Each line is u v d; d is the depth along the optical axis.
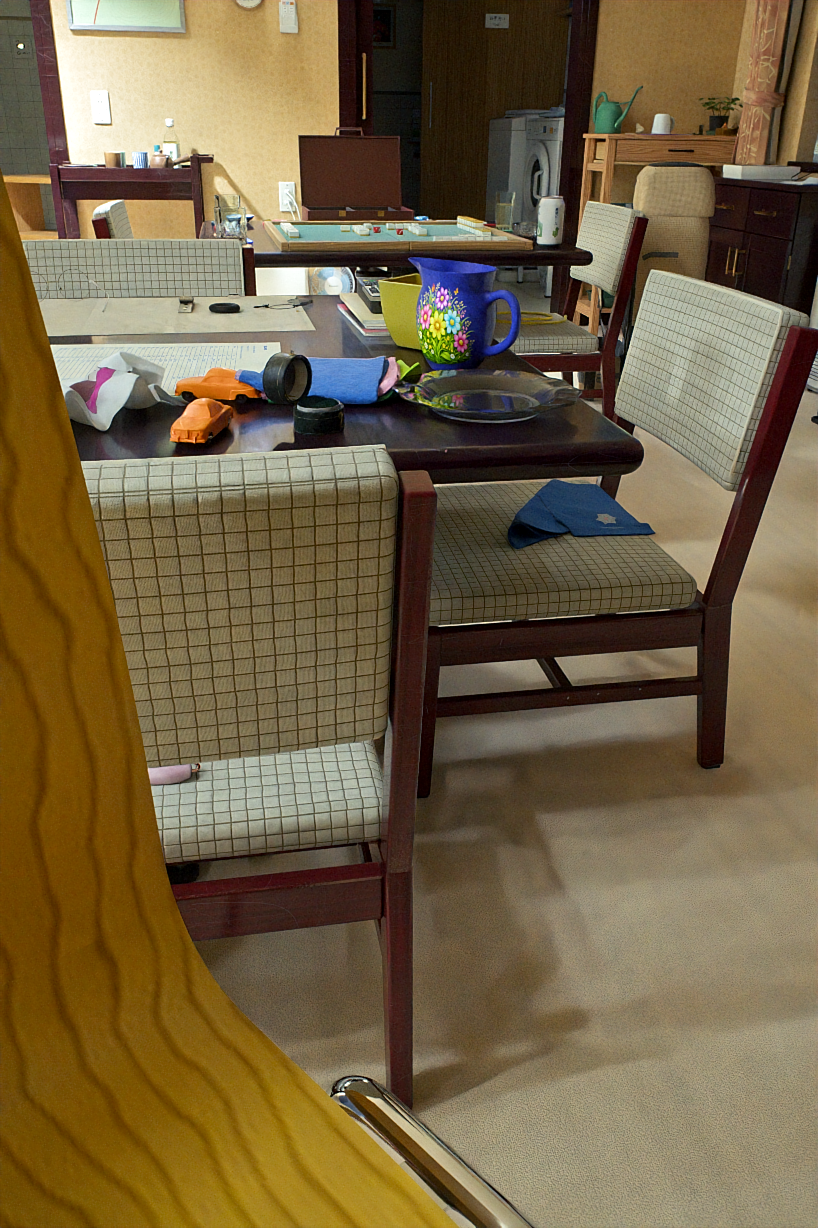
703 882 1.244
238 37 4.083
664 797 1.403
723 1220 0.857
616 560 1.371
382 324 1.459
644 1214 0.861
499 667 1.737
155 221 4.330
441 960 1.121
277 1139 0.459
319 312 1.612
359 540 0.652
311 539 0.641
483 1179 0.437
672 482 2.676
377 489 0.634
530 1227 0.413
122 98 4.108
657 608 1.338
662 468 2.787
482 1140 0.922
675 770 1.463
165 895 0.545
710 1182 0.888
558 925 1.173
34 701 0.462
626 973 1.108
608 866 1.269
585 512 1.515
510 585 1.298
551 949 1.139
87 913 0.519
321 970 1.105
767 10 3.870
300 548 0.643
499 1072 0.989
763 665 1.757
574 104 4.400
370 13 4.162
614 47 4.333
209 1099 0.483
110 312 1.579
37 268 1.838
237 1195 0.433
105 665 0.477
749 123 4.058
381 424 1.003
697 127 4.535
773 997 1.080
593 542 1.425
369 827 0.881
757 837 1.326
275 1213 0.424
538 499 1.542
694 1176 0.893
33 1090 0.486
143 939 0.538
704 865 1.273
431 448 0.931
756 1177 0.893
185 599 0.644
